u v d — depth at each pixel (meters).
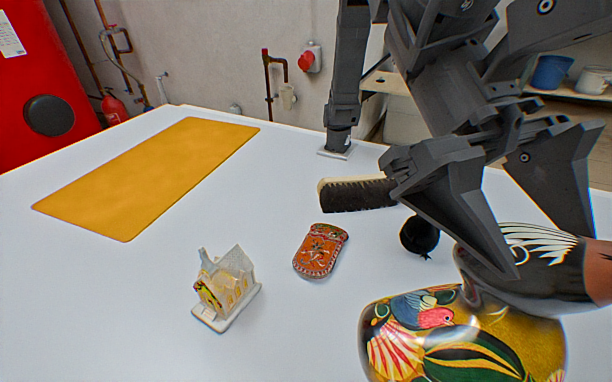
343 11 0.473
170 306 0.418
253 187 0.642
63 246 0.515
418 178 0.176
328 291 0.431
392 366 0.205
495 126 0.201
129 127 0.906
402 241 0.461
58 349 0.373
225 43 1.694
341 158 0.720
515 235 0.183
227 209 0.585
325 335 0.380
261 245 0.506
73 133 1.857
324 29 1.388
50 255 0.499
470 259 0.194
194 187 0.647
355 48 0.530
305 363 0.354
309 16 1.389
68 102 1.803
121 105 2.179
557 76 2.637
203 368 0.352
